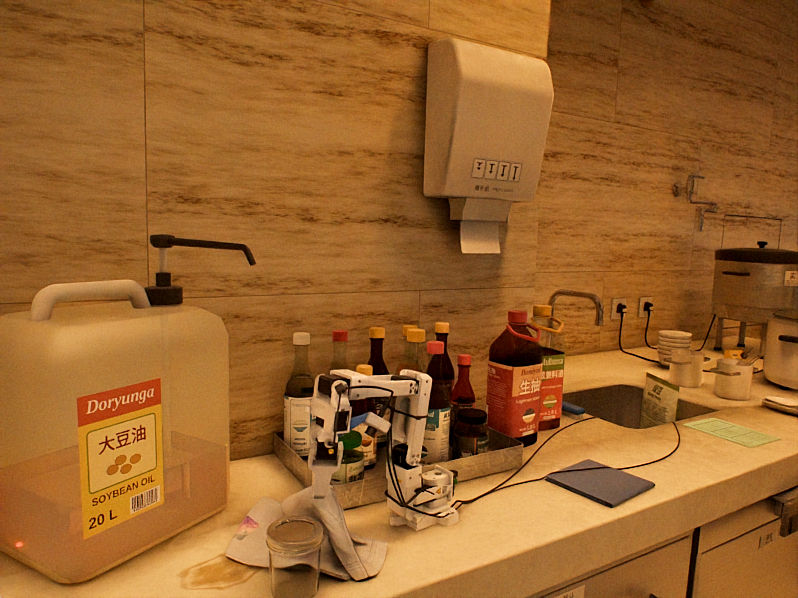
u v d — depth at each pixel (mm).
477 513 996
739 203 2850
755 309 2350
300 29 1161
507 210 1399
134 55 1014
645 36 2356
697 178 2648
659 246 2561
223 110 1104
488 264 1483
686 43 2496
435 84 1288
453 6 1338
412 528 939
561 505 1034
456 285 1439
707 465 1235
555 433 1401
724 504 1176
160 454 839
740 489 1203
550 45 2100
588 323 2381
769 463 1258
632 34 2315
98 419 748
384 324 1345
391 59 1273
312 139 1202
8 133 933
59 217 985
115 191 1025
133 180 1038
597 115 2266
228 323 1158
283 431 1233
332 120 1220
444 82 1259
